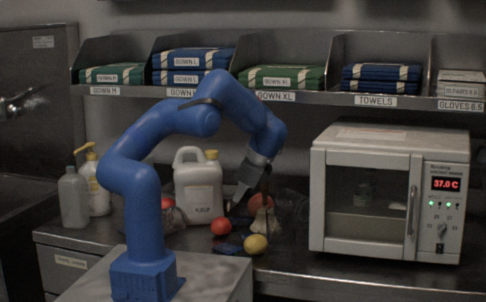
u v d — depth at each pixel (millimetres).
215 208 1693
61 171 2144
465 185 1292
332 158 1373
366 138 1415
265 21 1800
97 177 1241
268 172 1504
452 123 1559
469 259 1402
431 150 1306
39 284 1925
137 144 1295
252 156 1473
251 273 1409
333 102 1518
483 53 1568
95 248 1596
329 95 1517
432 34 1612
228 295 1226
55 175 2160
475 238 1525
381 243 1384
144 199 1167
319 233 1432
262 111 1381
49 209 1968
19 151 2202
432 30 1620
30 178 2204
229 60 1641
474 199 1667
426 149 1310
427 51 1630
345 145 1379
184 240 1606
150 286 1167
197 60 1645
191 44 1897
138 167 1173
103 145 2139
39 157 2169
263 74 1594
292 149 1874
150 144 1323
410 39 1640
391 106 1464
